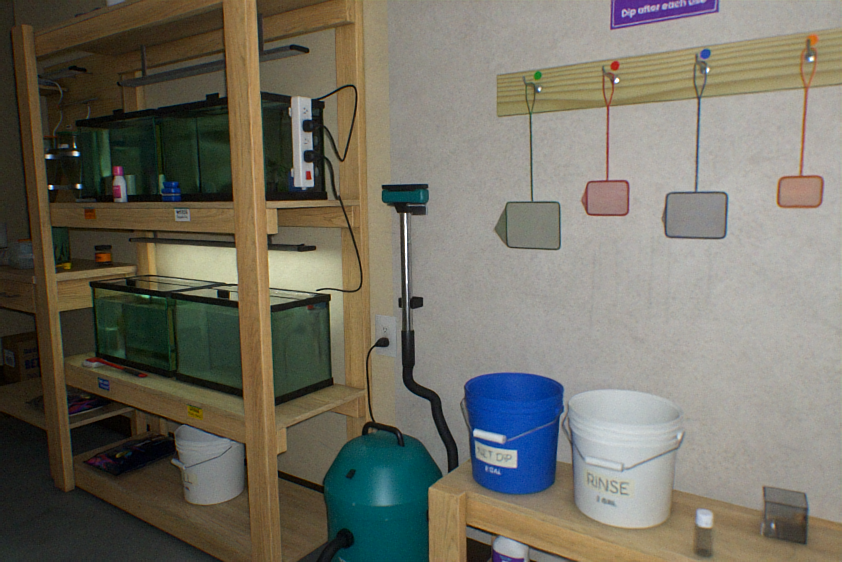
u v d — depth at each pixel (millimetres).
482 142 1750
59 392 2442
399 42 1872
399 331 2001
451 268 1859
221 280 2500
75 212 2263
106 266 2739
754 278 1395
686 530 1327
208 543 2016
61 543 2118
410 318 1905
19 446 2958
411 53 1852
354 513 1671
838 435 1337
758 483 1440
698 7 1395
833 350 1324
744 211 1391
